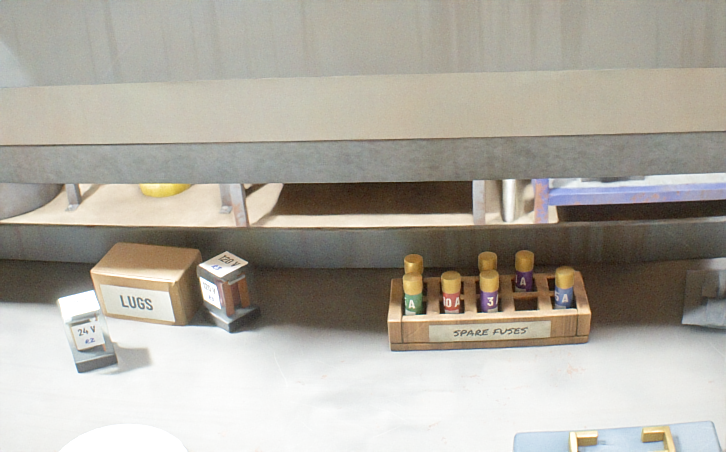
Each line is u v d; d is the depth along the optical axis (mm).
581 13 567
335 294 733
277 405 601
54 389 621
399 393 607
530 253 663
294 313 710
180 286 688
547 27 573
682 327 646
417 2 575
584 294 654
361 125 729
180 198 2811
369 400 602
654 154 734
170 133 750
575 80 696
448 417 578
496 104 710
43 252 800
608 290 706
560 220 2519
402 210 2648
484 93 708
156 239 779
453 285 639
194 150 775
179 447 555
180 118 743
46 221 2702
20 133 766
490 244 747
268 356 657
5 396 611
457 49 585
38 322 707
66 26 606
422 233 749
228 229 769
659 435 491
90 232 785
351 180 771
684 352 617
